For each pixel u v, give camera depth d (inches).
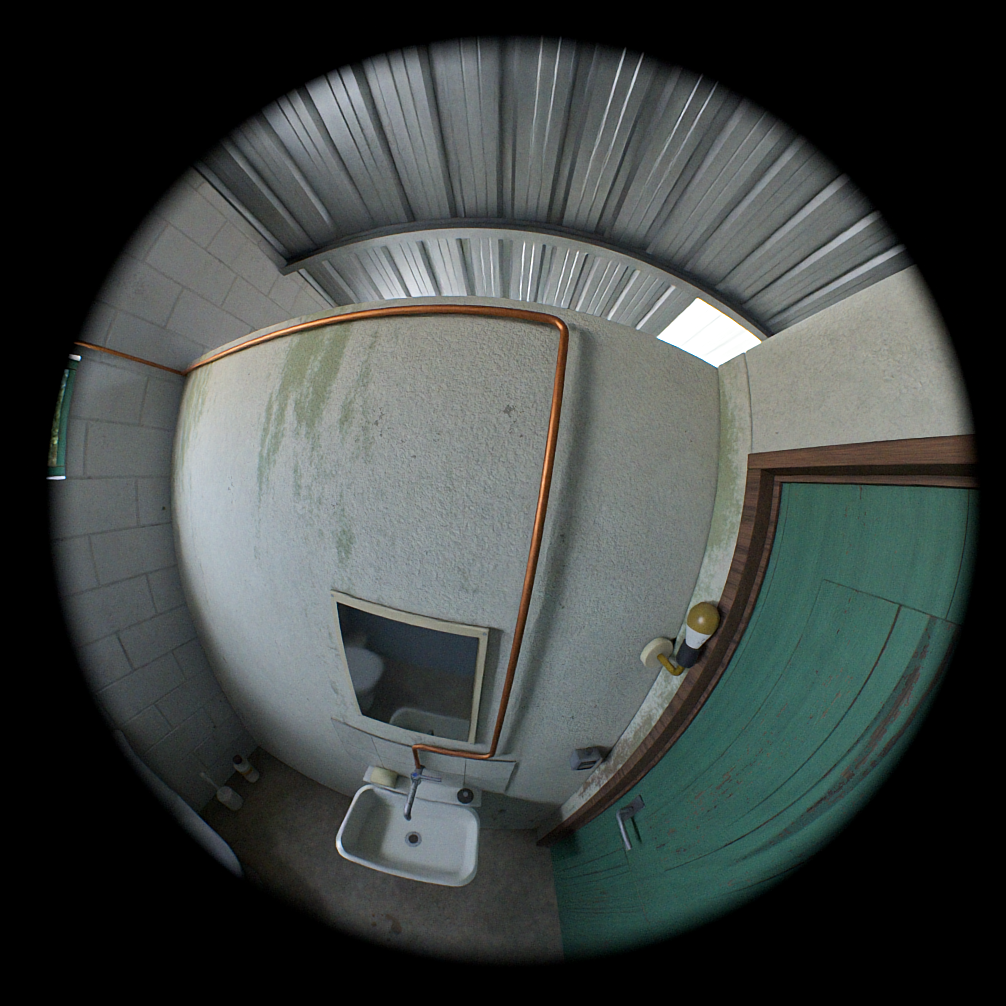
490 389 12.94
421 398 12.83
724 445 13.07
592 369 13.01
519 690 14.66
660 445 13.52
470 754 14.43
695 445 13.61
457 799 14.08
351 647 13.41
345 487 13.07
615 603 14.27
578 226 19.26
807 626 5.58
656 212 13.05
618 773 12.47
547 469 12.31
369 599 13.71
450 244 24.55
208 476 12.19
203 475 12.11
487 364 12.80
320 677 14.24
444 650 13.56
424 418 12.94
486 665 14.36
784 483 9.07
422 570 13.65
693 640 10.78
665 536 14.02
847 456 3.85
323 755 15.66
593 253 21.78
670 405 13.33
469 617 13.99
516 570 13.83
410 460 13.11
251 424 12.20
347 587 13.60
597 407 13.22
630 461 13.54
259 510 12.85
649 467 13.61
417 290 36.22
